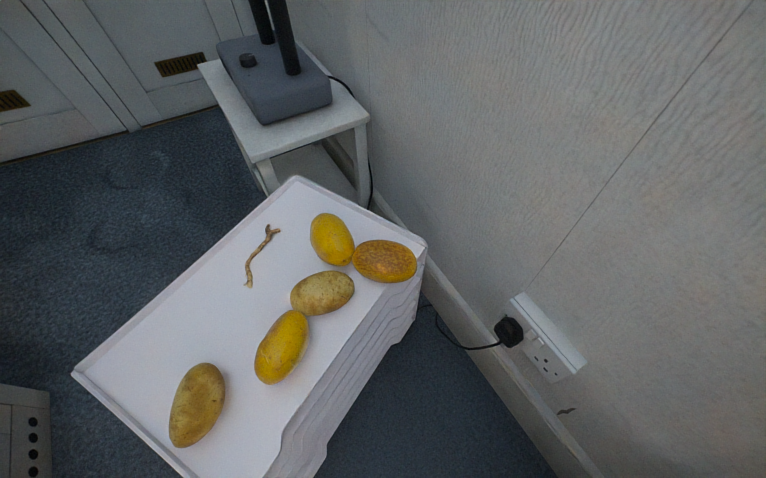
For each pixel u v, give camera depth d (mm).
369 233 631
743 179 262
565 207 424
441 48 488
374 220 647
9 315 926
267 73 704
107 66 1174
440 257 825
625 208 355
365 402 833
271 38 764
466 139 534
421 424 810
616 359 464
